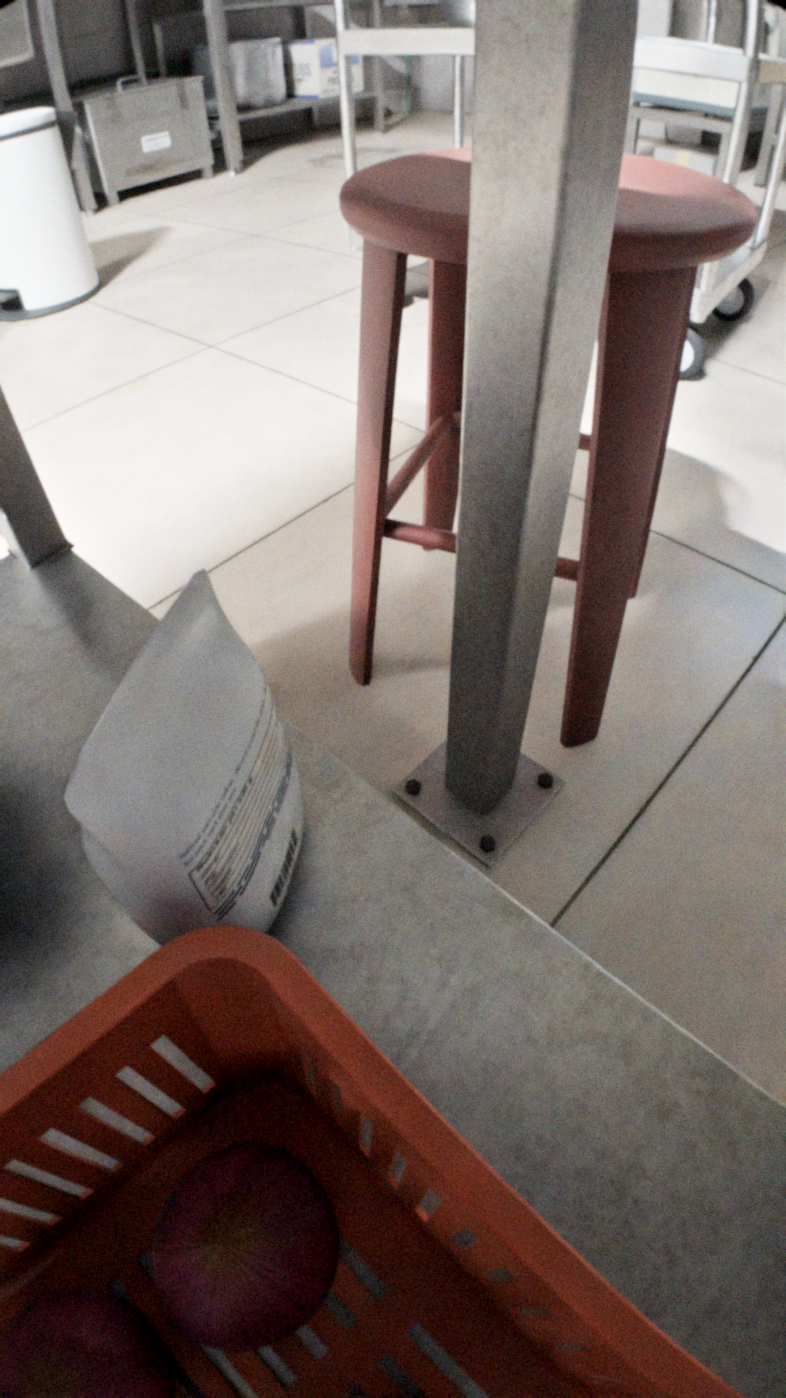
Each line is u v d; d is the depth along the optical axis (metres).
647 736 0.687
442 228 0.377
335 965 0.333
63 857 0.375
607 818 0.628
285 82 2.797
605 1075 0.295
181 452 1.082
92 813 0.213
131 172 2.282
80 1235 0.255
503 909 0.348
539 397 0.325
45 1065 0.204
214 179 2.510
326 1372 0.225
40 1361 0.184
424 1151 0.188
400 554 0.891
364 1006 0.319
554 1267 0.167
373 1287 0.246
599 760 0.670
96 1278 0.245
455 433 0.754
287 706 0.729
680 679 0.735
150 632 0.491
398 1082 0.200
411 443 1.071
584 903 0.576
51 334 1.472
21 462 0.494
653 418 0.461
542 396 0.325
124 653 0.478
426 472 0.790
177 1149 0.278
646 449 0.476
